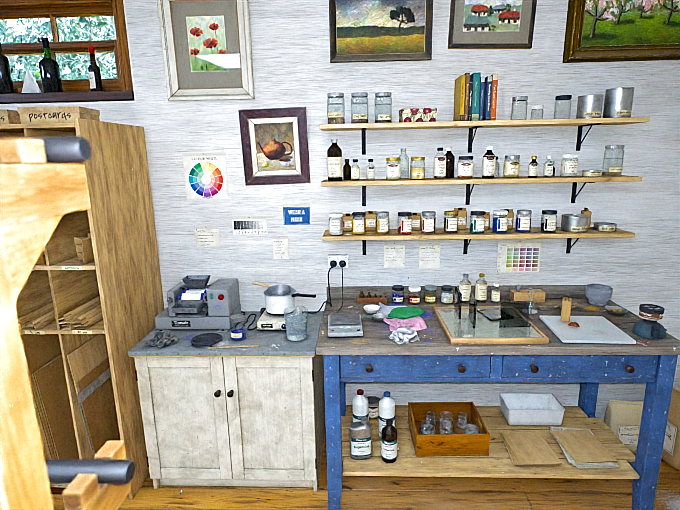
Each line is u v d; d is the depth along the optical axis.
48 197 0.419
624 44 2.219
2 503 0.336
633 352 1.867
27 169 0.393
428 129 2.370
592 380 1.946
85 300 2.254
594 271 2.506
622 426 2.474
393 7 2.230
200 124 2.411
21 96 2.408
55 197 0.429
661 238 2.450
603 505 2.162
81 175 0.469
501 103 2.327
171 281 2.619
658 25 2.192
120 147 2.166
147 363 2.136
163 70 2.356
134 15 2.301
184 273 2.605
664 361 1.901
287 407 2.167
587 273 2.510
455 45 2.258
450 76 2.308
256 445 2.221
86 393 2.204
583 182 2.401
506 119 2.344
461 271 2.536
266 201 2.491
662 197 2.403
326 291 2.595
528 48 2.263
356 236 2.288
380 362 1.967
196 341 2.163
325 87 2.344
